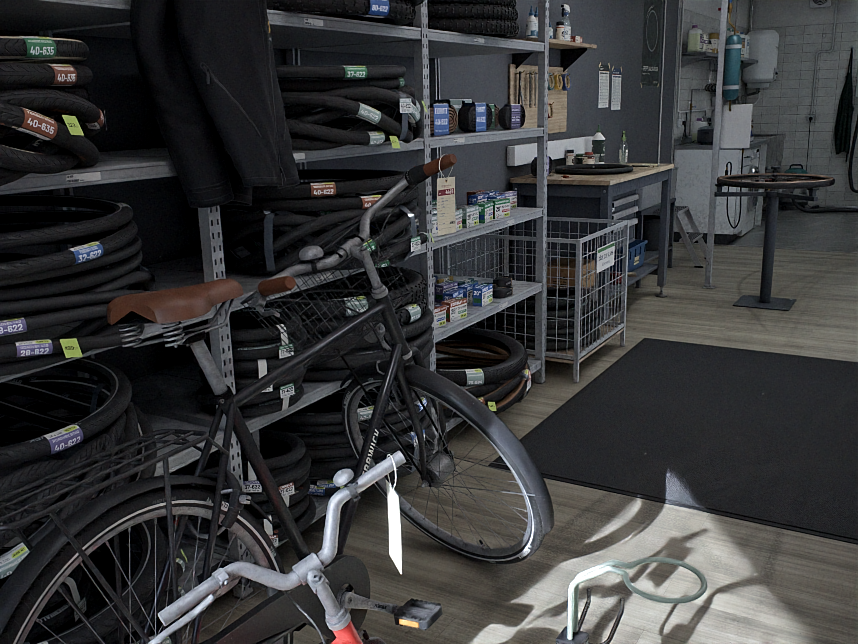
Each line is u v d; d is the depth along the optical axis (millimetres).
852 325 4994
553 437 3424
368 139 2374
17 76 1427
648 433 3440
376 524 2764
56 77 1503
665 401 3799
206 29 1833
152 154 2276
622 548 2577
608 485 2985
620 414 3656
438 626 2215
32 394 2136
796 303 5557
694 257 6814
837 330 4896
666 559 1583
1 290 1568
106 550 2195
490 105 3700
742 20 9831
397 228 2517
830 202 10148
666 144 7673
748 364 4294
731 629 2172
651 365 4318
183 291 1473
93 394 2015
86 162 1690
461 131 3489
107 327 1745
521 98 4833
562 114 5464
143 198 2659
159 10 1802
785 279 6292
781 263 6897
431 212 3017
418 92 2893
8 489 1544
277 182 1929
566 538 2644
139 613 1812
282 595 1671
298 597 1709
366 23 2565
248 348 2277
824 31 9770
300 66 2259
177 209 2783
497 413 3400
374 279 2045
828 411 3629
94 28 2207
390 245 2556
